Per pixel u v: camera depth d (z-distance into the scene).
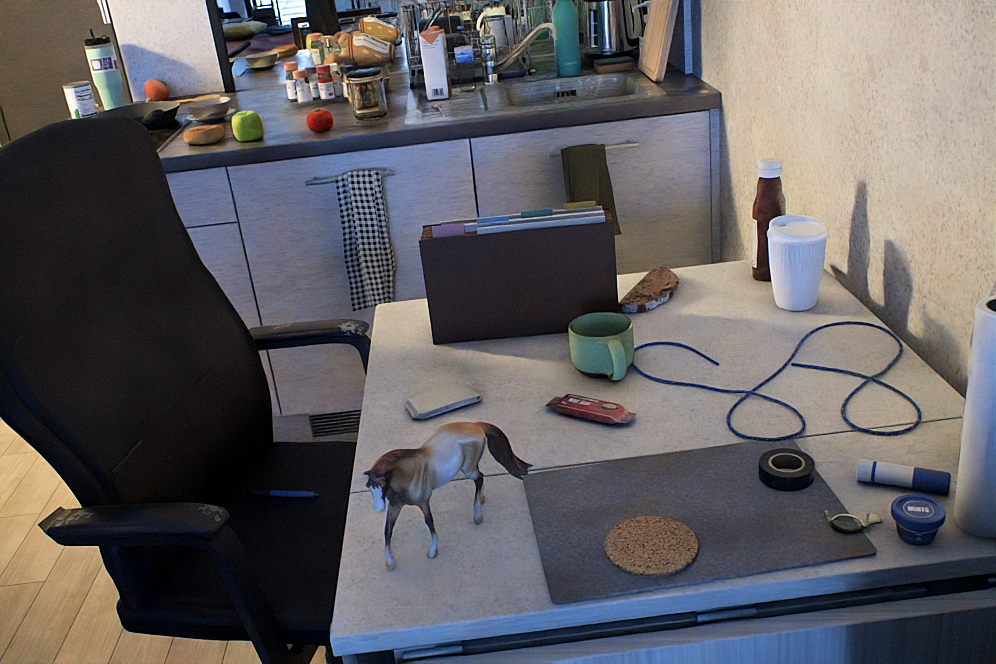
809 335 1.469
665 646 0.955
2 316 1.275
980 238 1.237
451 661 0.965
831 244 1.755
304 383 2.620
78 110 2.876
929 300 1.398
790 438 1.204
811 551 1.004
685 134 2.411
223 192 2.394
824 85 1.697
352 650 0.972
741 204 2.303
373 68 2.481
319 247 2.467
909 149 1.404
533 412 1.339
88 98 2.880
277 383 2.615
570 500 1.131
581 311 1.552
